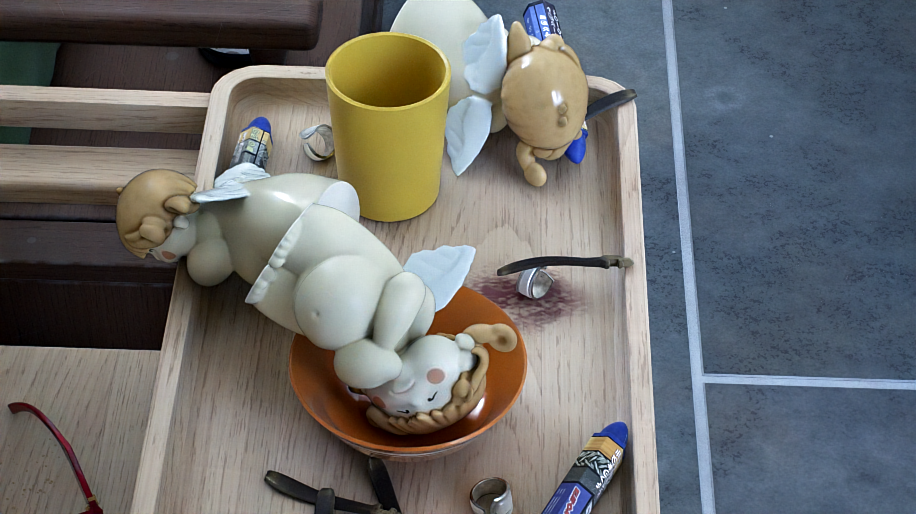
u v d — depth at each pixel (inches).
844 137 92.62
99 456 49.01
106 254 60.53
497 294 42.90
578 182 45.76
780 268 86.01
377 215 44.42
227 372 41.16
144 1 53.93
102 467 48.75
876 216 88.60
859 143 92.32
